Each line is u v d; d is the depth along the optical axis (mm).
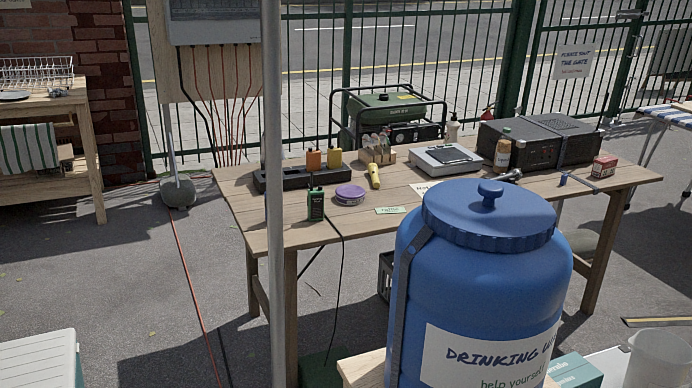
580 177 2327
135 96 3606
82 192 3188
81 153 3622
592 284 2610
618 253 3210
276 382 1553
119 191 3704
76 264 2916
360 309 2651
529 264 717
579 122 2518
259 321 2546
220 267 2932
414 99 3809
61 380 1777
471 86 6522
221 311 2602
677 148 4831
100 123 3591
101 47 3406
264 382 2212
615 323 2632
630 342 1186
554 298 735
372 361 993
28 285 2741
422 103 3640
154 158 3870
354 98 3739
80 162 3427
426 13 4238
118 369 2253
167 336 2437
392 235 3300
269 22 1119
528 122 2495
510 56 4704
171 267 2917
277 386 1559
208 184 3851
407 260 763
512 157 2319
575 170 2395
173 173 3673
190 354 2341
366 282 2854
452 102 5893
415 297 768
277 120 1215
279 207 1312
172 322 2521
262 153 2180
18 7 3157
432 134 3809
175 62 3365
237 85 3523
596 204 3780
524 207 782
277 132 1227
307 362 2138
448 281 718
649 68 5317
